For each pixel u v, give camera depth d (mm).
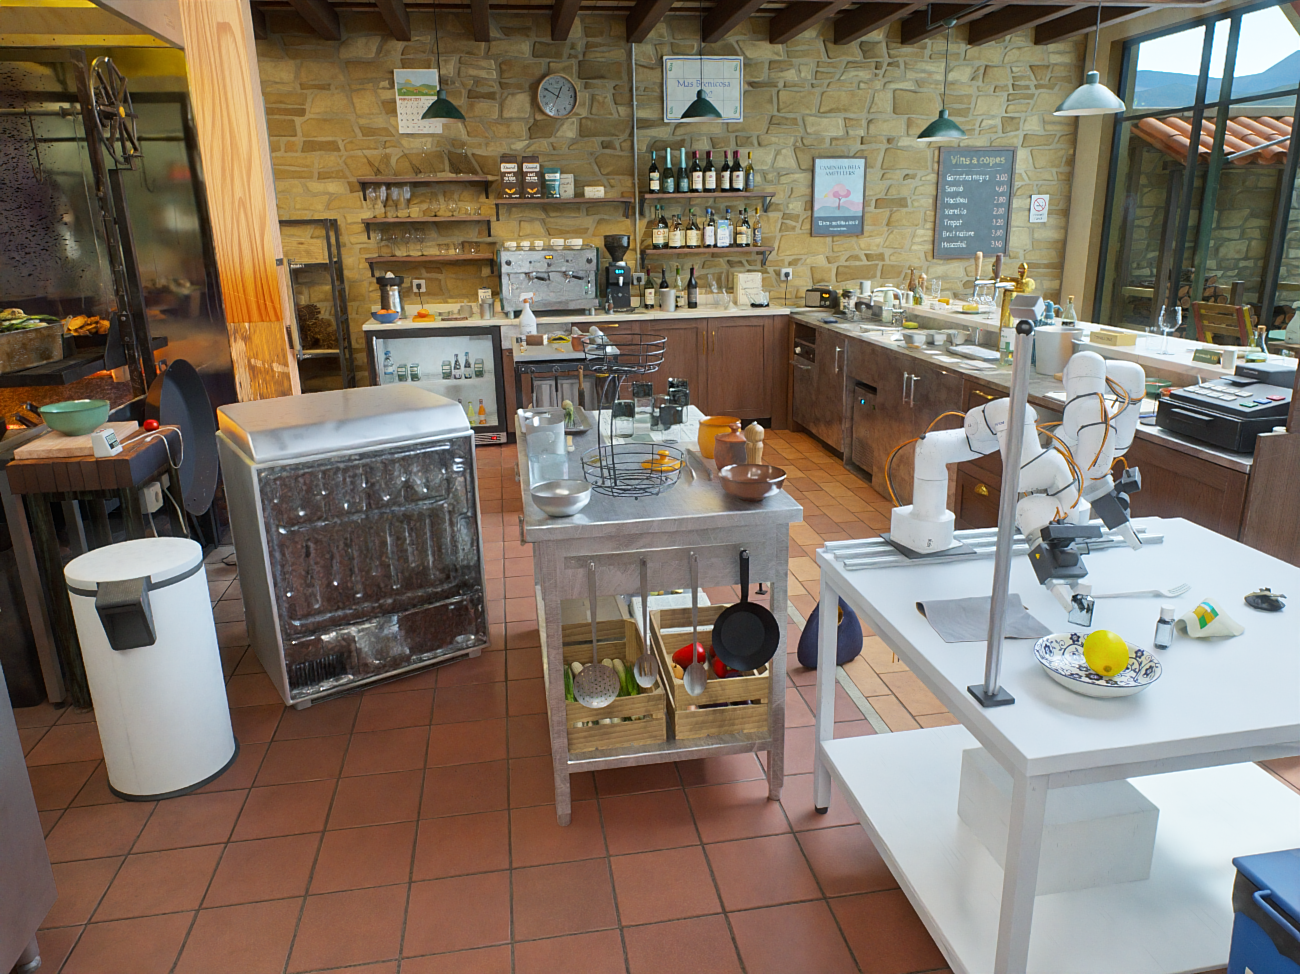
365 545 3105
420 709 3101
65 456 2897
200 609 2642
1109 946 1748
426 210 6689
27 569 3001
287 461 2889
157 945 2105
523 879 2291
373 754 2845
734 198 7030
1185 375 3621
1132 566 2182
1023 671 1697
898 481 5060
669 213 6981
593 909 2187
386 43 6346
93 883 2310
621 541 2283
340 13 6258
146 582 2482
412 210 6671
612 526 2236
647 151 6839
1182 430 2963
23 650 3104
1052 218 7502
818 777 2482
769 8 6448
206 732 2691
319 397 3412
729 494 2427
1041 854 1849
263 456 2844
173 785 2648
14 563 3038
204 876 2326
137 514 2975
